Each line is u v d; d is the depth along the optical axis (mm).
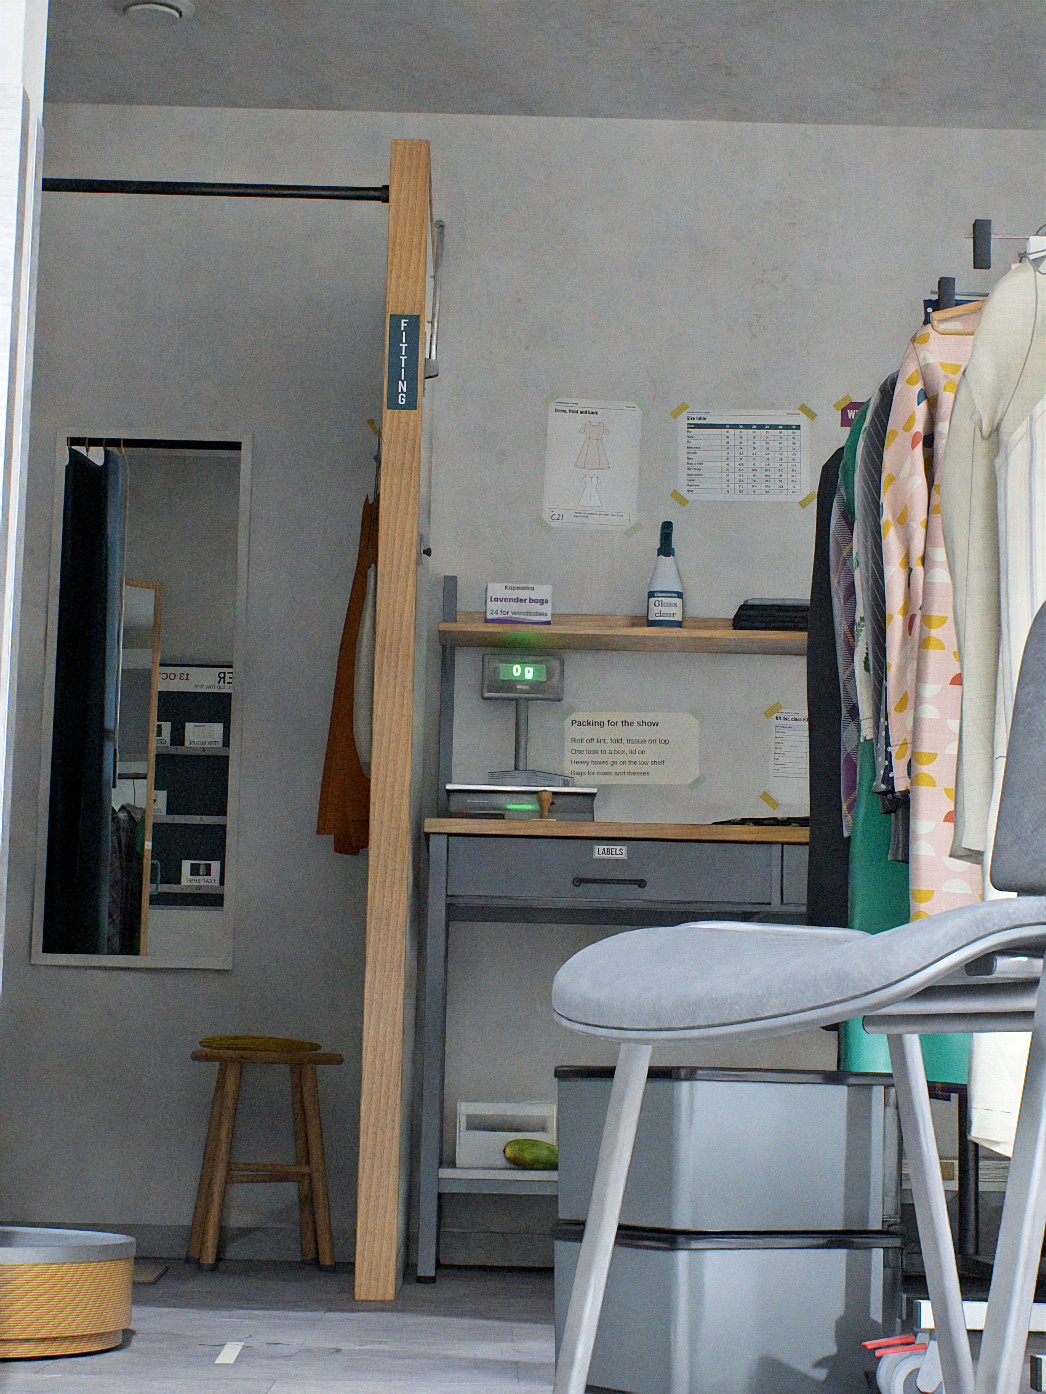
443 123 6363
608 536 6233
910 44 5887
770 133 6371
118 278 6300
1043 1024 1695
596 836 5480
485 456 6255
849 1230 3404
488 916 6035
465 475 6248
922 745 3628
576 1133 3484
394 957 4965
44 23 2629
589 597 6213
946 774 3623
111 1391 3315
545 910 6039
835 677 4337
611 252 6326
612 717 6173
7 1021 6061
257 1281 5313
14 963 6079
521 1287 5323
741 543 6235
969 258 6337
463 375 6280
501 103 6294
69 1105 6038
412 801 5389
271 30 5894
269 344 6284
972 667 3110
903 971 1689
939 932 1694
